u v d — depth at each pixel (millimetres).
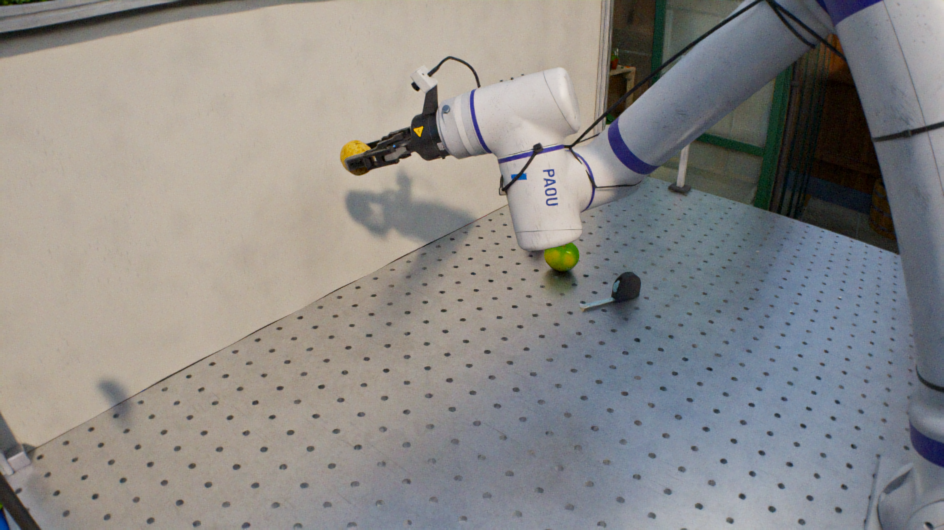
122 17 676
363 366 978
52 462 715
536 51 1508
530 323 1100
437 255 1347
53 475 693
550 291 1206
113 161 743
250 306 1037
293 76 951
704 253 1370
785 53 581
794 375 938
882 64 361
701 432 828
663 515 692
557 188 791
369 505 714
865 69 382
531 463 785
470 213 1499
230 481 732
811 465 743
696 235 1463
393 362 989
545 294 1195
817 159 4280
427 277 1255
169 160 819
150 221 825
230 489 719
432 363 989
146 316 864
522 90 767
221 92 854
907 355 966
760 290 1210
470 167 1438
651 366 979
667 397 904
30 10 548
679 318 1113
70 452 739
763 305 1153
